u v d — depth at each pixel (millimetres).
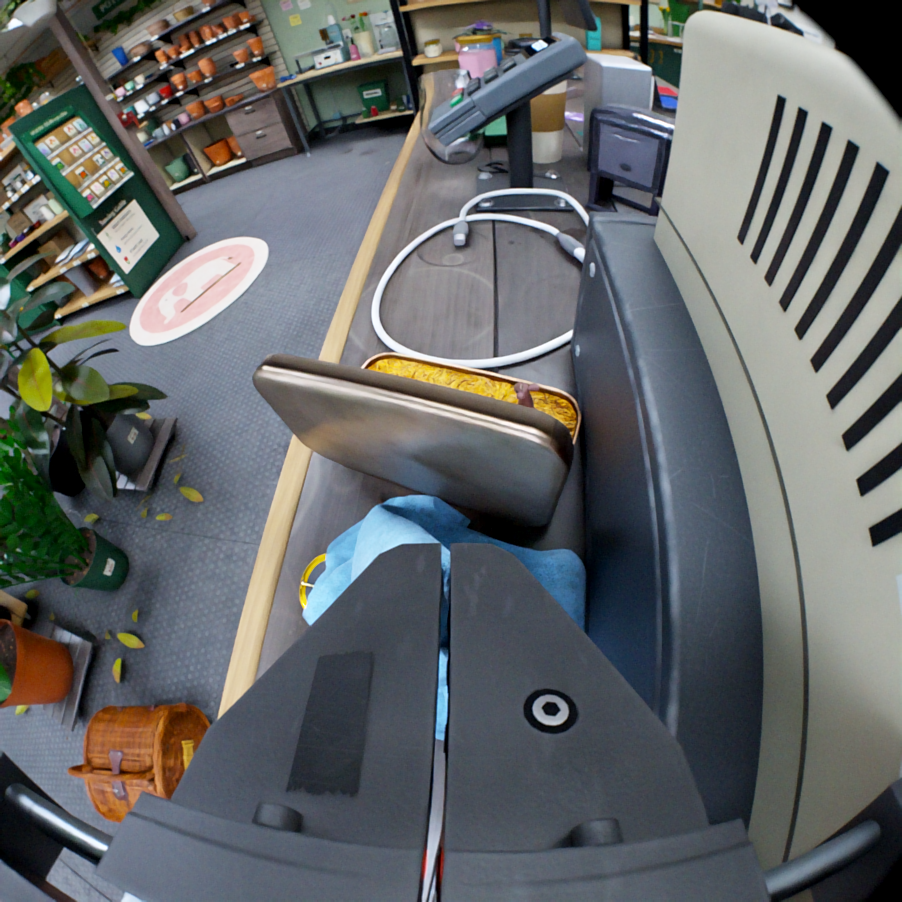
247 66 2639
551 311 287
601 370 178
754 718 69
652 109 490
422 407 140
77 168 1643
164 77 2637
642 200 337
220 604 1265
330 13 2135
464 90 299
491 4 1187
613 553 150
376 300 329
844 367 50
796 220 54
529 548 214
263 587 242
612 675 55
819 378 59
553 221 343
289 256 2166
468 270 331
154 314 2283
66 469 1587
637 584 118
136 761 815
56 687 1091
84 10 1667
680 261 128
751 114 54
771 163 56
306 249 2156
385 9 2071
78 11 1652
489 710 53
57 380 1146
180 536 1431
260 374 174
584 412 220
